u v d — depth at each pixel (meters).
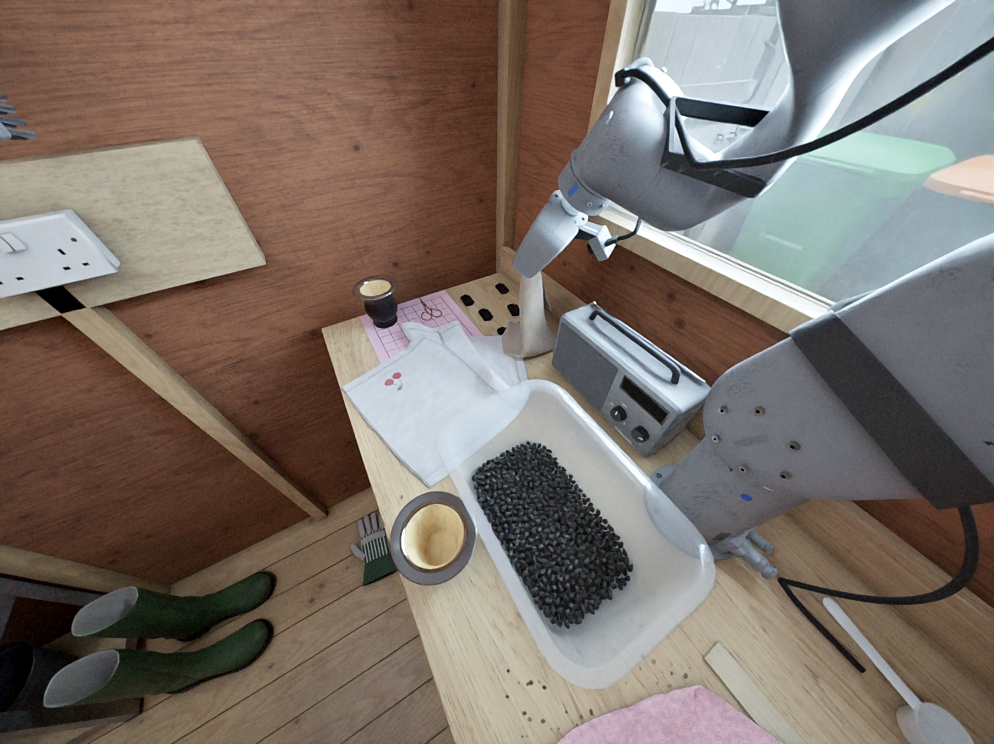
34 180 0.401
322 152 0.561
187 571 1.109
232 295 0.634
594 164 0.280
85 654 0.915
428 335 0.661
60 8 0.355
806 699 0.300
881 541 0.336
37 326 0.517
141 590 0.817
